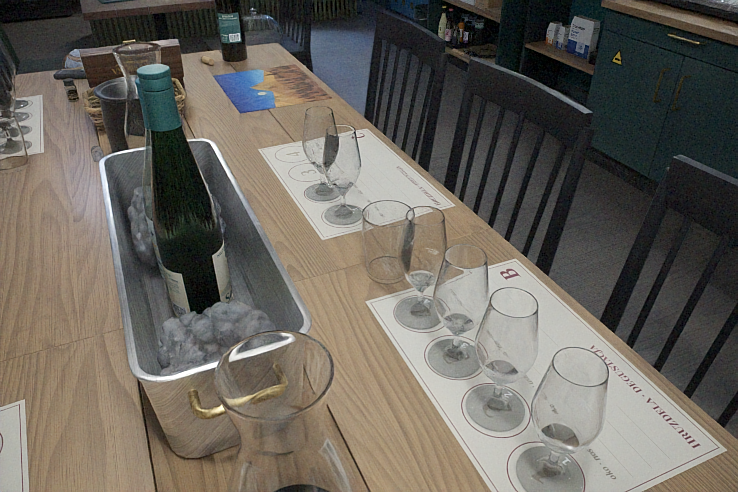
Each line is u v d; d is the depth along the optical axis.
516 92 1.227
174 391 0.524
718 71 2.075
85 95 1.300
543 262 1.206
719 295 1.988
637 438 0.614
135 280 0.762
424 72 3.942
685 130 2.253
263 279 0.727
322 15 5.116
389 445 0.609
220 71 1.618
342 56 4.249
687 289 2.015
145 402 0.658
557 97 1.113
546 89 1.150
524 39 3.372
